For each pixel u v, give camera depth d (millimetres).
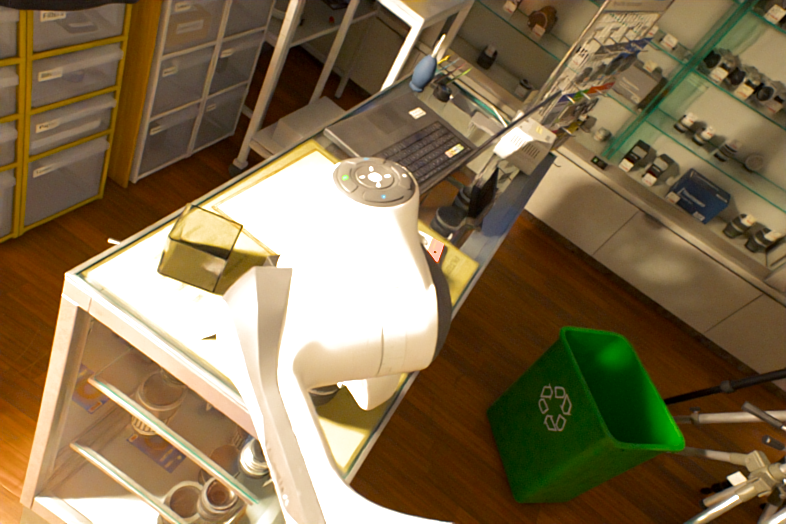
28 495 1225
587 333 1942
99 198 2028
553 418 1879
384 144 1290
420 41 2938
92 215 2005
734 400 2958
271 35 2269
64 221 1946
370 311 447
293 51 3254
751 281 2857
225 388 781
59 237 1902
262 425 406
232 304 435
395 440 1953
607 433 1673
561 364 1871
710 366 3062
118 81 1727
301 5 2161
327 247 506
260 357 414
